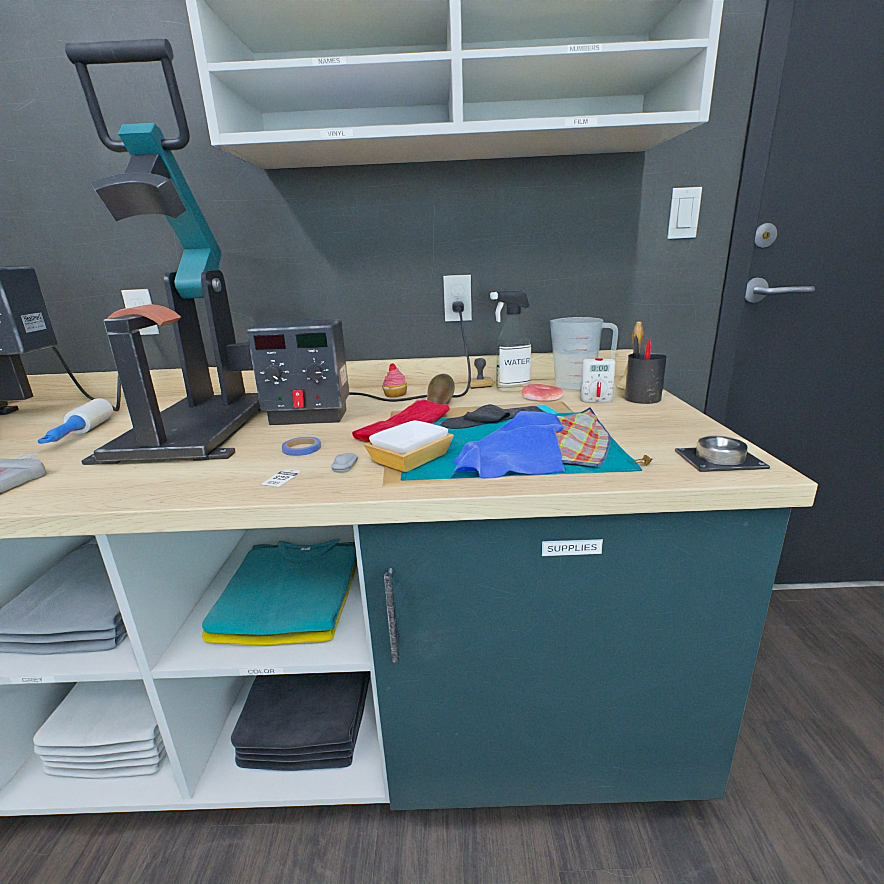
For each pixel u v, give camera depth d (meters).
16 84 1.158
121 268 1.302
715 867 0.982
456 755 0.962
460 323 1.254
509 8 0.974
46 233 1.271
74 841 1.076
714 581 0.822
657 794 1.004
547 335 1.369
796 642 1.515
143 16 1.114
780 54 1.135
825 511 1.654
